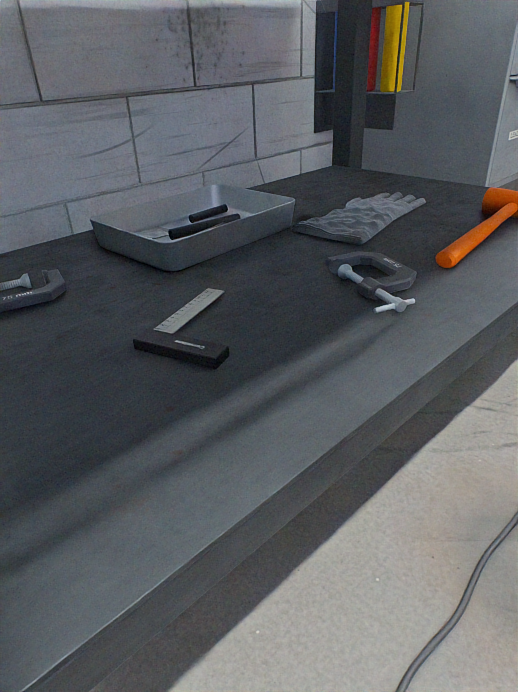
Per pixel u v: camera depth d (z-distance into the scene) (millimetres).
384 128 1467
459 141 1441
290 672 442
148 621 312
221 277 719
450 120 1436
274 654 456
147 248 742
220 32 1245
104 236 818
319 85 1537
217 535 335
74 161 1106
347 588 508
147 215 915
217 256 794
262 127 1445
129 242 770
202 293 655
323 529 572
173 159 1278
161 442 418
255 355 531
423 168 1550
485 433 700
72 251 842
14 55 957
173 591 320
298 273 720
